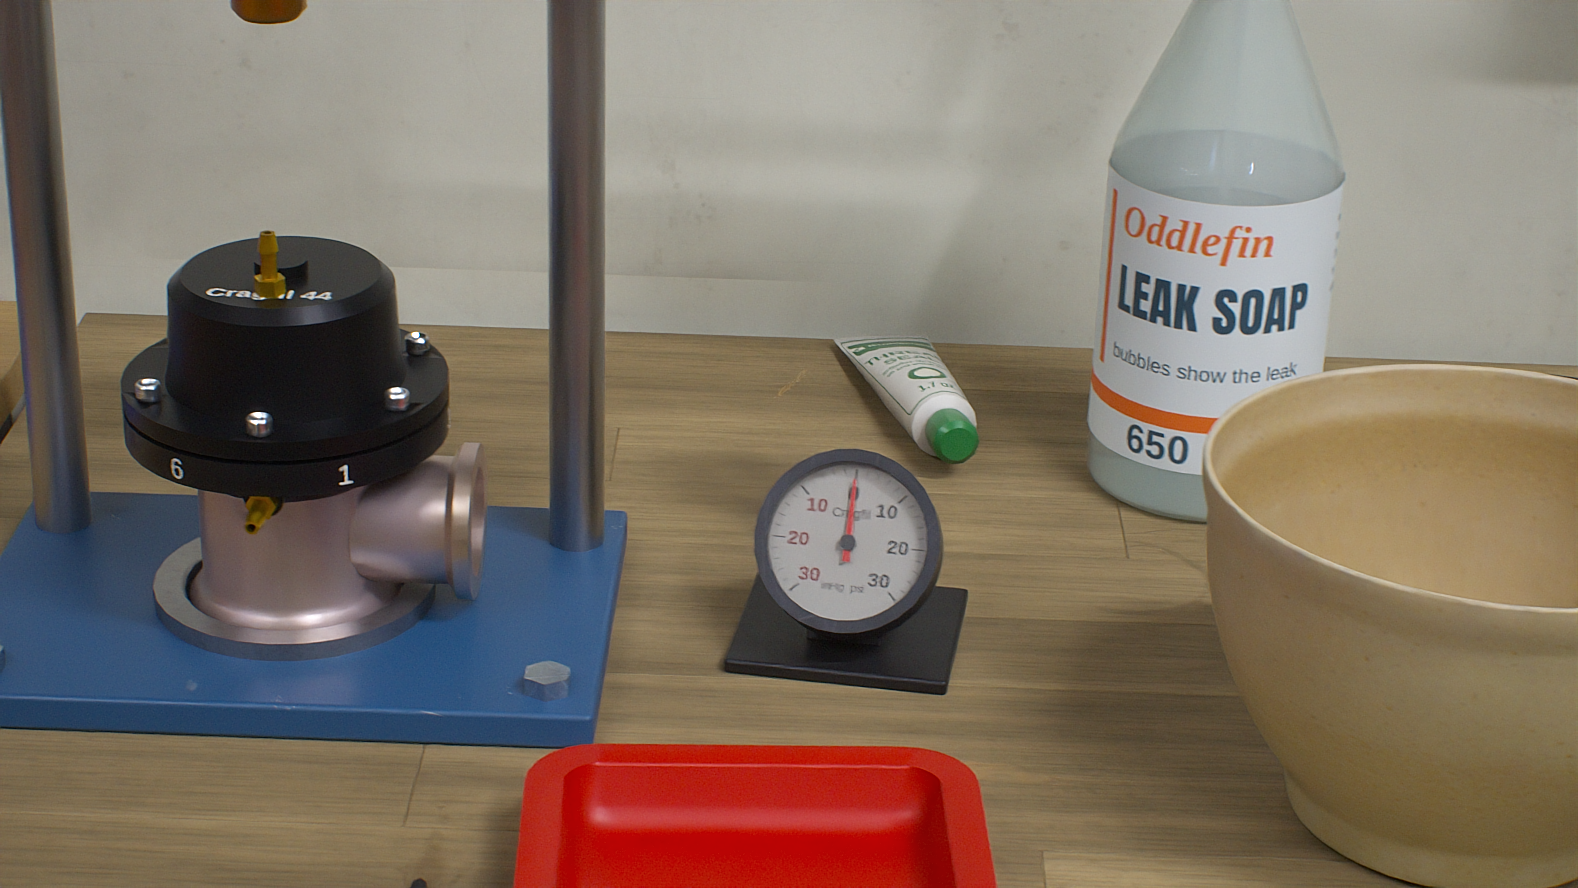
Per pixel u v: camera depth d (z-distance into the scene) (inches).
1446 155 44.25
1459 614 28.62
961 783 31.64
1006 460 41.36
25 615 35.33
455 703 33.69
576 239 35.52
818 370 44.13
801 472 35.42
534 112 44.30
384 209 45.01
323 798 32.60
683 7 43.55
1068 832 32.41
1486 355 45.61
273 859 31.45
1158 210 38.03
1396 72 43.72
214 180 44.87
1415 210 44.63
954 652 35.85
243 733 33.70
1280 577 29.86
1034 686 35.41
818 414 42.64
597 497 37.12
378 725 33.61
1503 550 34.51
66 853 31.43
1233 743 34.30
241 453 33.11
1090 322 45.53
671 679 35.31
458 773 33.18
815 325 45.65
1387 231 44.78
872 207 44.81
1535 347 45.53
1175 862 31.91
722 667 35.62
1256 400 33.15
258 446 33.05
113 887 30.87
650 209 44.91
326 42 43.91
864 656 35.57
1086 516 39.78
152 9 43.75
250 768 33.14
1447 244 44.85
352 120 44.42
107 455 40.64
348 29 43.82
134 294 45.70
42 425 36.74
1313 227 38.09
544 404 42.68
